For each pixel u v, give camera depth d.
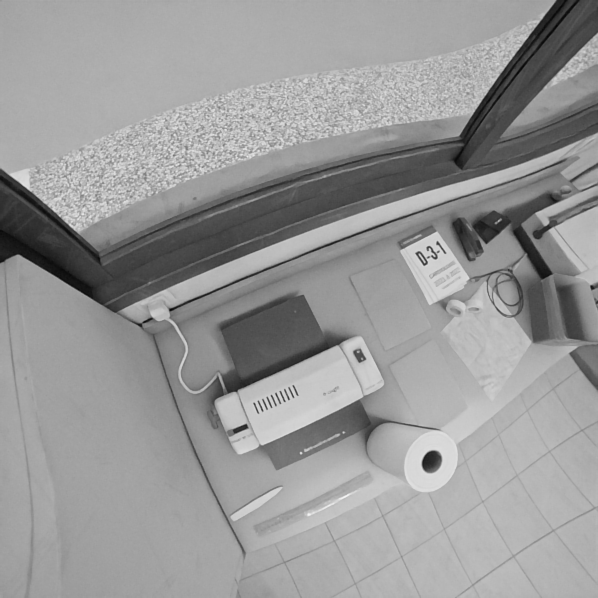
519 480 1.350
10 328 0.252
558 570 1.237
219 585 0.382
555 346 0.709
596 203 0.753
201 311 0.704
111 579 0.224
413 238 0.794
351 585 1.191
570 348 0.708
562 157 0.843
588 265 0.666
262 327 0.675
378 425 0.646
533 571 1.229
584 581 1.235
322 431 0.605
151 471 0.395
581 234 0.699
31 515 0.202
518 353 0.700
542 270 0.765
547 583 1.220
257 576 1.201
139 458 0.381
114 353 0.458
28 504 0.204
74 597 0.195
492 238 0.801
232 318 0.717
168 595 0.277
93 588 0.208
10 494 0.206
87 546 0.215
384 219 0.736
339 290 0.745
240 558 0.520
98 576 0.214
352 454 0.626
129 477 0.330
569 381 1.535
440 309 0.736
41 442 0.220
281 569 1.216
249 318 0.681
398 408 0.659
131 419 0.417
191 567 0.341
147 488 0.357
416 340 0.709
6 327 0.252
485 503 1.314
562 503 1.321
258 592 1.175
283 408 0.576
